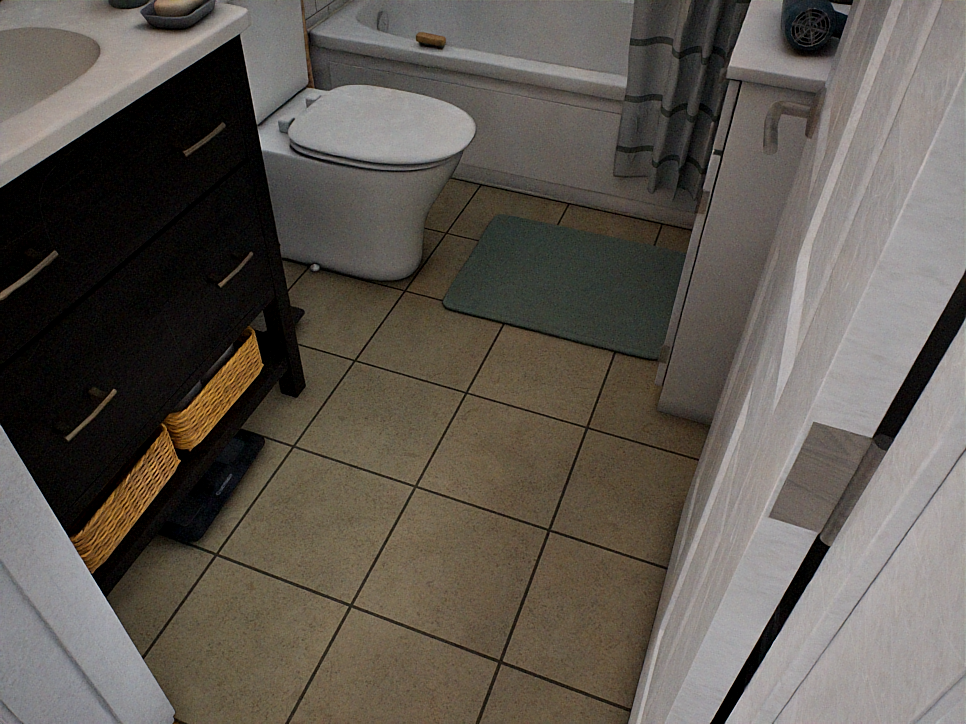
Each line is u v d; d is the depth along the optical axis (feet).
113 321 4.009
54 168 3.405
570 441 5.932
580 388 6.340
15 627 3.026
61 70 4.200
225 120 4.445
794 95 4.260
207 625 4.814
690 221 7.974
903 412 3.150
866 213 1.377
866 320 1.226
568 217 8.136
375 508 5.464
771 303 2.912
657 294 7.178
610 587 5.044
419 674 4.612
